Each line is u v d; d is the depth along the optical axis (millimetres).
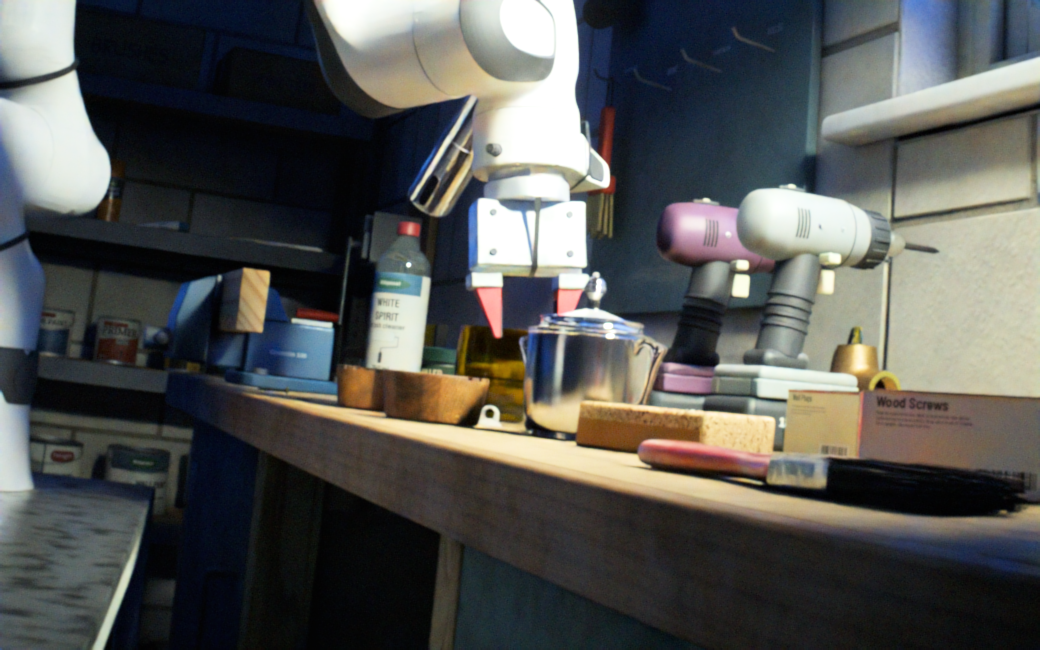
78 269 3434
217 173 3619
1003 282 1245
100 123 3521
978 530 400
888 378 1247
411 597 1405
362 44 1048
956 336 1294
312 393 1616
